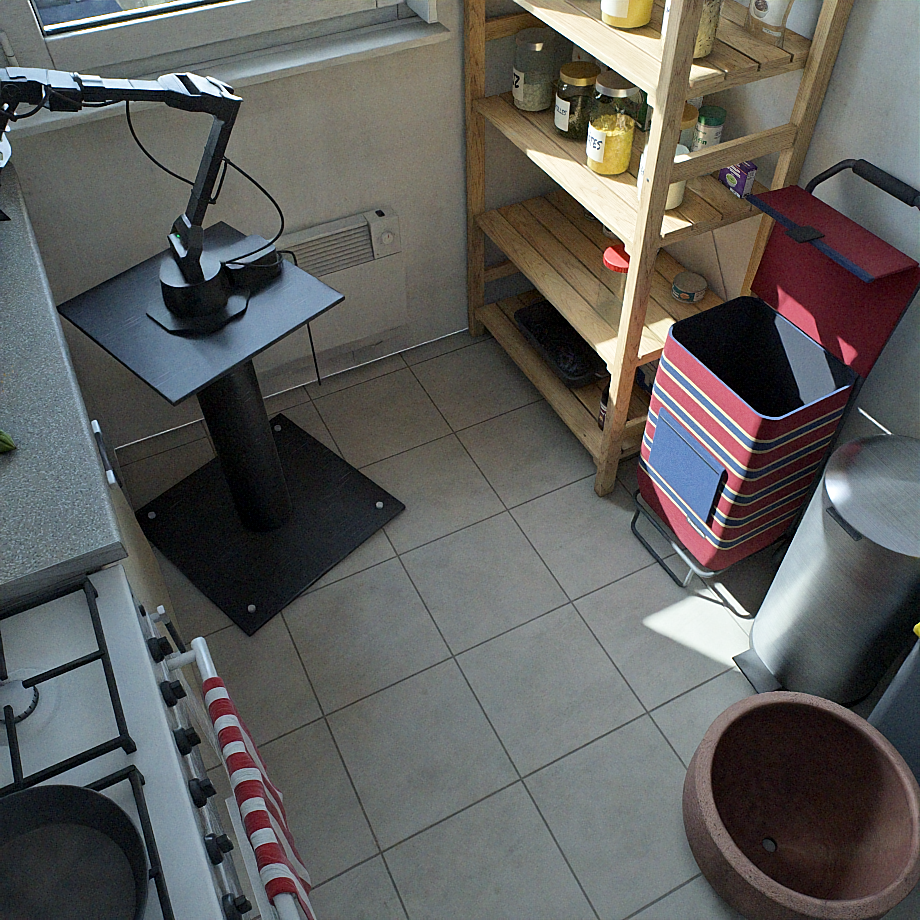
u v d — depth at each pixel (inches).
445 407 100.89
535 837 68.04
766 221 73.25
